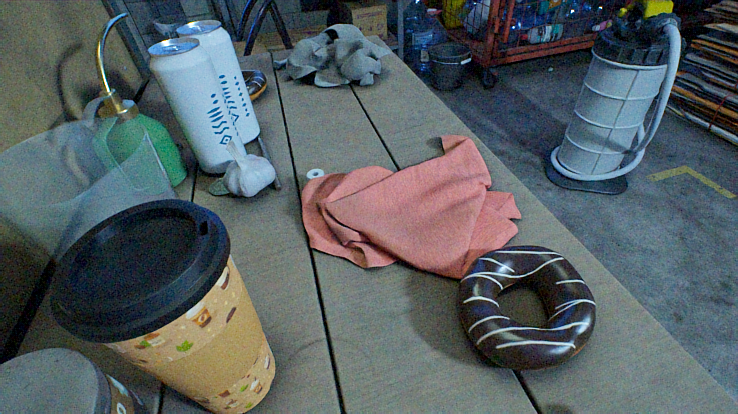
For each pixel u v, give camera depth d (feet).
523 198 1.351
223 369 0.685
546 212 1.288
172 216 0.652
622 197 4.989
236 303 0.661
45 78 1.472
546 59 8.752
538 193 5.165
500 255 1.020
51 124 1.441
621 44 4.006
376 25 8.382
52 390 0.684
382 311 1.035
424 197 1.310
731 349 3.370
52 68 1.533
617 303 1.005
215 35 1.444
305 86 2.250
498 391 0.855
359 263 1.164
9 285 1.081
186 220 0.642
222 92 1.438
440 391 0.864
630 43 3.940
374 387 0.880
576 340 0.841
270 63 2.593
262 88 2.126
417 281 1.104
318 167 1.589
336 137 1.769
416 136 1.726
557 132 6.317
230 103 1.602
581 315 0.873
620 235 4.485
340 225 1.216
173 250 0.589
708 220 4.572
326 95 2.133
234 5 8.782
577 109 4.850
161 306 0.509
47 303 1.135
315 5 9.292
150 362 0.584
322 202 1.278
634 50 3.903
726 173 5.217
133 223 0.640
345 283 1.116
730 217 4.585
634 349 0.907
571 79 7.844
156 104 2.197
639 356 0.894
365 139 1.737
